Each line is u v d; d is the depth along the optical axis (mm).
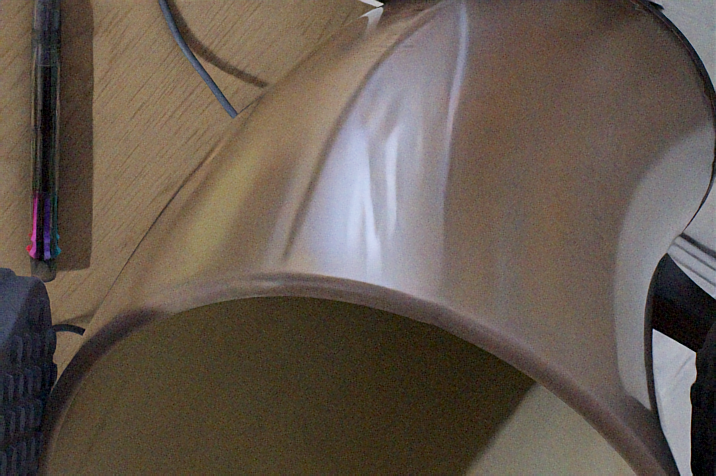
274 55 638
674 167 222
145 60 616
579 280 148
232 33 627
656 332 597
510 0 222
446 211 147
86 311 647
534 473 200
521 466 204
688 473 559
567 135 182
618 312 151
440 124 169
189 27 618
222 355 216
